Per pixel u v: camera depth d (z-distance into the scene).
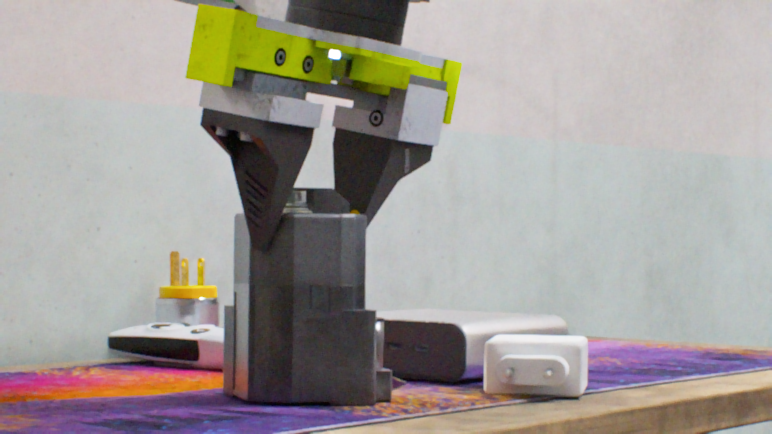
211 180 1.111
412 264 1.285
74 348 1.018
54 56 1.004
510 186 1.390
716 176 1.682
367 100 0.797
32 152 0.991
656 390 0.869
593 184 1.495
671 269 1.609
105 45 1.036
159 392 0.815
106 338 1.038
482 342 0.878
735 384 0.908
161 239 1.075
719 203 1.688
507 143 1.386
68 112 1.013
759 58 1.757
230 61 0.697
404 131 0.800
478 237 1.354
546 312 1.435
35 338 0.994
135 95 1.056
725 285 1.699
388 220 1.261
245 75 0.716
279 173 0.736
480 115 1.355
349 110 0.813
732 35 1.708
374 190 0.803
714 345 1.213
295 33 0.733
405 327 0.890
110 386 0.843
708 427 0.848
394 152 0.801
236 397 0.796
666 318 1.602
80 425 0.680
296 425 0.688
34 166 0.992
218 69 0.698
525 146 1.408
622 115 1.534
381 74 0.753
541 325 0.929
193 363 0.948
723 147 1.694
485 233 1.362
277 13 0.785
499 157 1.377
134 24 1.055
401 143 0.805
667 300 1.604
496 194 1.374
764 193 1.769
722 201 1.693
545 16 1.431
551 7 1.438
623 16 1.534
